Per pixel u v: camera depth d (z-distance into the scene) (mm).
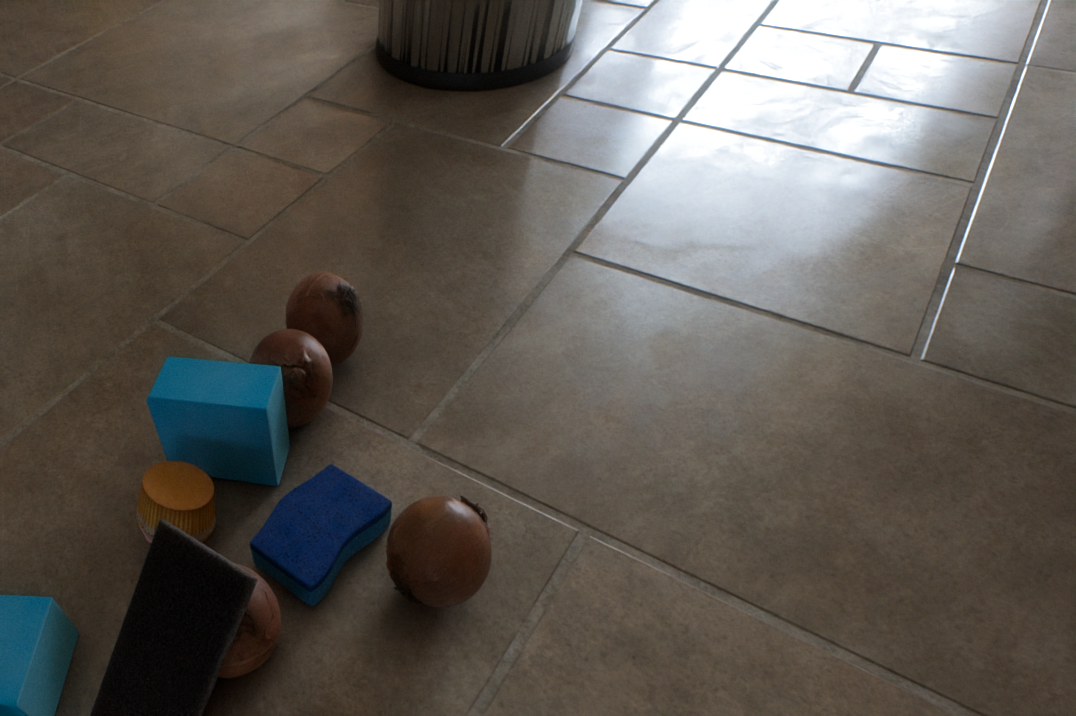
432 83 828
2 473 526
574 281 600
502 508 467
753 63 800
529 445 497
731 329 548
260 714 398
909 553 421
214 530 477
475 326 577
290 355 466
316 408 492
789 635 398
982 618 393
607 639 406
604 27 892
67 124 865
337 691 402
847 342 530
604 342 552
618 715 380
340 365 563
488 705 390
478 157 733
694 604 414
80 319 630
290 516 442
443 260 633
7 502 509
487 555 380
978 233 589
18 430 554
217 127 825
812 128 709
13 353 610
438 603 392
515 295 595
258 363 475
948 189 629
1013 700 366
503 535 454
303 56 922
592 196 672
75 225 725
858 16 846
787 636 397
